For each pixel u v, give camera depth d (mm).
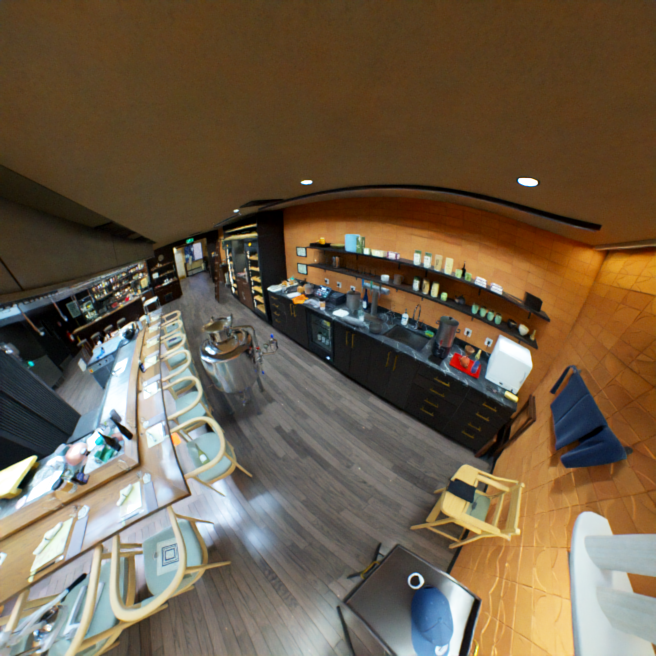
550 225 597
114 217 479
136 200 458
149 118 122
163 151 244
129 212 540
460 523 657
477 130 207
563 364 812
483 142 244
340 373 2974
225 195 1184
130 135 134
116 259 773
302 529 1094
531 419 989
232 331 1898
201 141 284
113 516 371
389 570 406
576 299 702
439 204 1488
